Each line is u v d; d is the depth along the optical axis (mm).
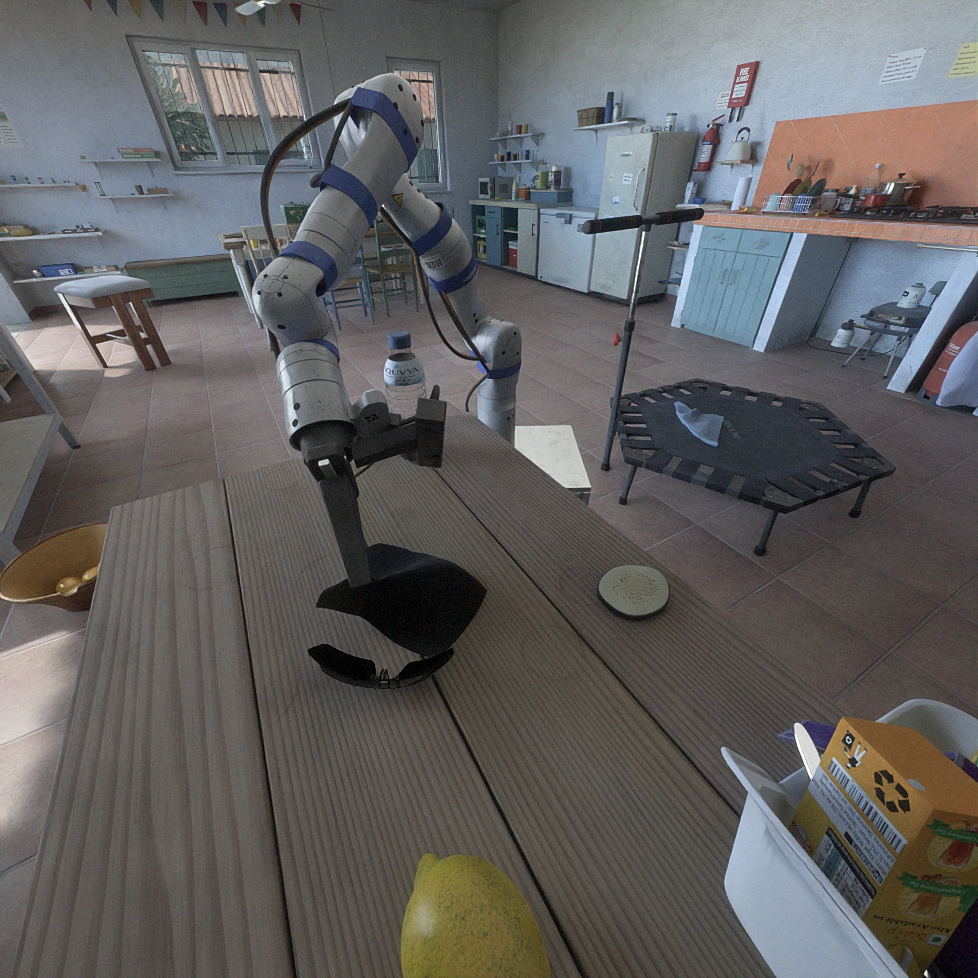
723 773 351
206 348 4009
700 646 443
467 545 570
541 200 5911
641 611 466
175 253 5509
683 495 2049
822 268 3366
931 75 2840
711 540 1799
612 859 309
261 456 2432
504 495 658
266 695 412
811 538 1794
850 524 1858
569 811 332
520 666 429
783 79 3490
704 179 4238
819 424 2035
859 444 1893
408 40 5580
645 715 388
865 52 3061
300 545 579
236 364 3647
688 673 420
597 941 277
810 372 3204
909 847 192
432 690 412
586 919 285
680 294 4041
